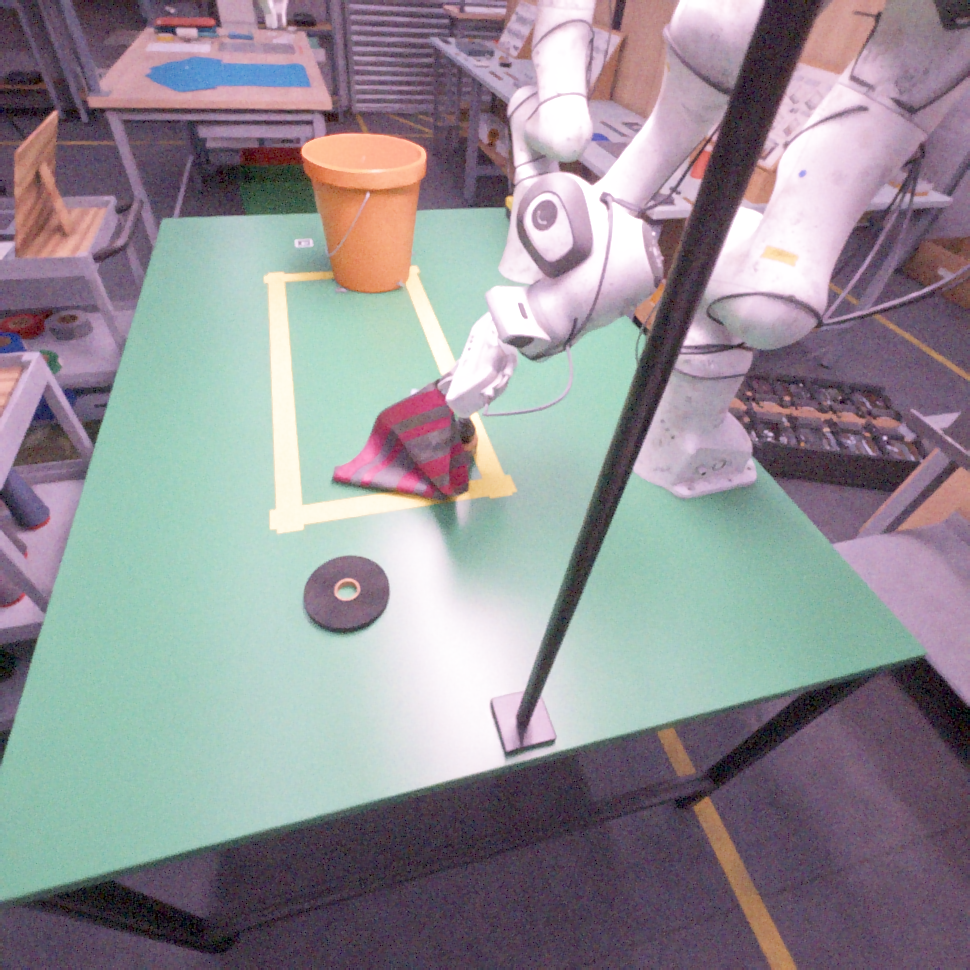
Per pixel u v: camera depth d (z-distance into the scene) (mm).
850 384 2354
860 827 1295
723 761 1103
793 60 179
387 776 571
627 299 598
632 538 817
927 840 1284
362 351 1120
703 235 220
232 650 656
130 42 3366
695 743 1407
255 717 604
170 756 571
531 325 631
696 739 1414
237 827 531
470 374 676
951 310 3259
